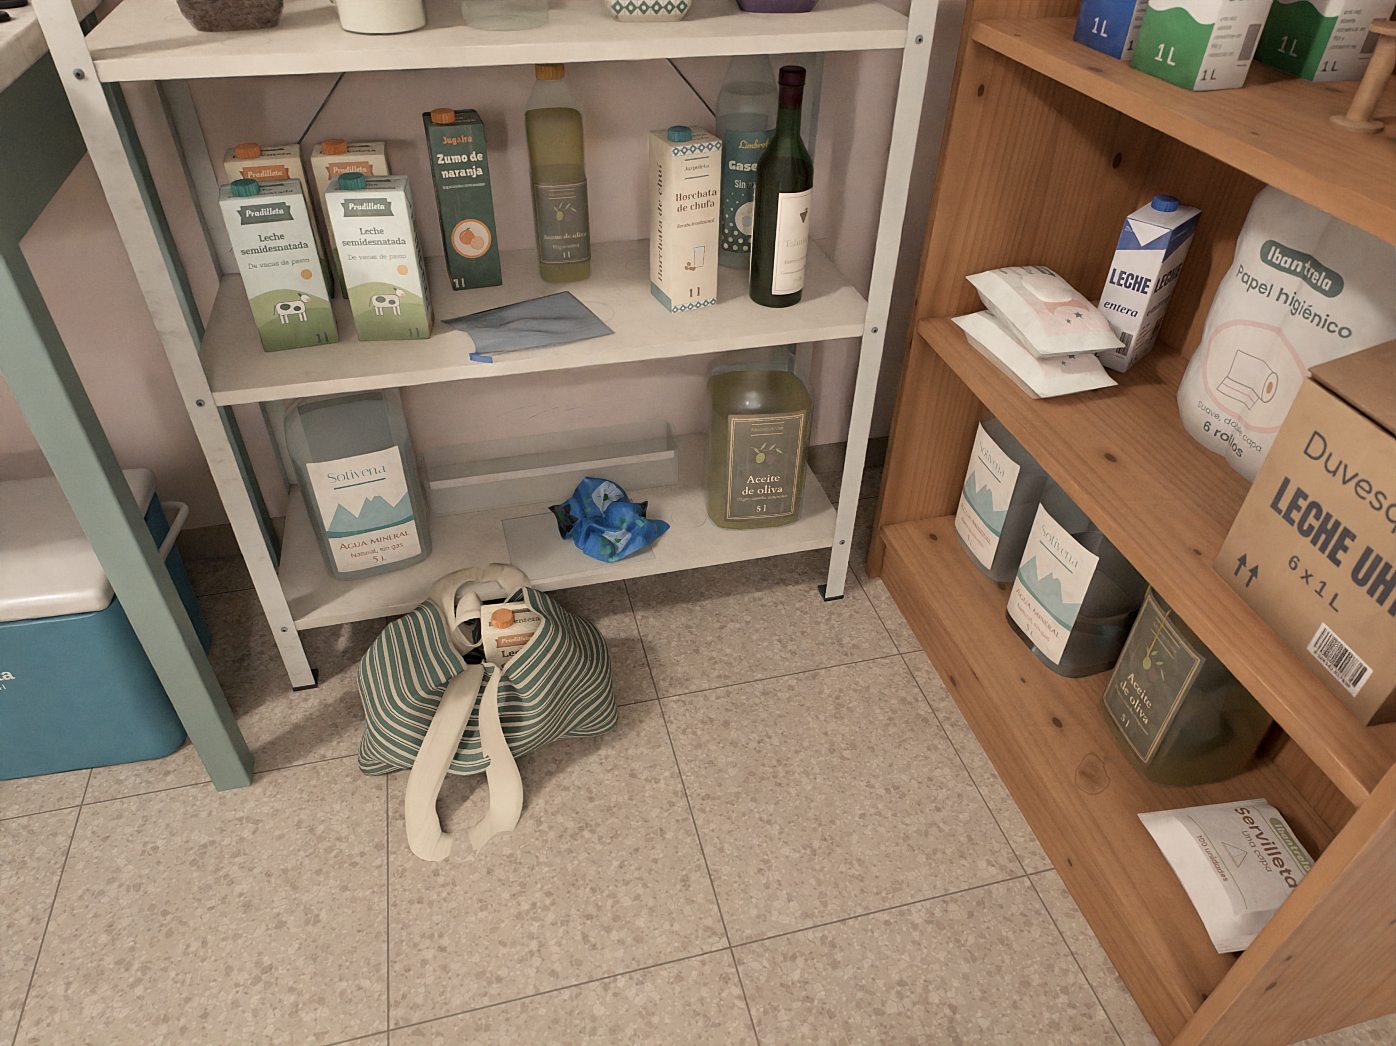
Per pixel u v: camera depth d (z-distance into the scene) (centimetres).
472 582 142.1
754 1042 105.2
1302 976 90.7
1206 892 101.9
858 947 113.8
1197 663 106.0
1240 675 83.8
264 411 149.8
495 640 127.5
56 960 110.8
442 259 141.4
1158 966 101.5
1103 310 120.3
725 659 149.8
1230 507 100.6
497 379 158.6
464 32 99.8
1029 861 123.2
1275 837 104.8
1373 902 82.2
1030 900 119.0
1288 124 79.3
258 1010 106.8
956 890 119.8
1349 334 90.2
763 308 130.7
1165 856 107.6
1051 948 114.2
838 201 153.9
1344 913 82.1
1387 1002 105.1
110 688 122.4
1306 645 82.6
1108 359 122.8
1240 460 104.3
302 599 138.6
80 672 119.6
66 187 125.0
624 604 159.1
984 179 122.5
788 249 125.2
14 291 83.2
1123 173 127.1
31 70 95.3
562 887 119.1
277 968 110.6
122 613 118.2
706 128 141.2
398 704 123.5
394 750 124.4
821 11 111.6
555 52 97.4
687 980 110.4
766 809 128.6
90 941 112.6
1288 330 95.7
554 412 165.4
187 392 109.9
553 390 162.6
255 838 123.7
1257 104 83.9
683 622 156.1
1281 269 95.1
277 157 117.9
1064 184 125.9
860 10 112.5
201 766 132.3
